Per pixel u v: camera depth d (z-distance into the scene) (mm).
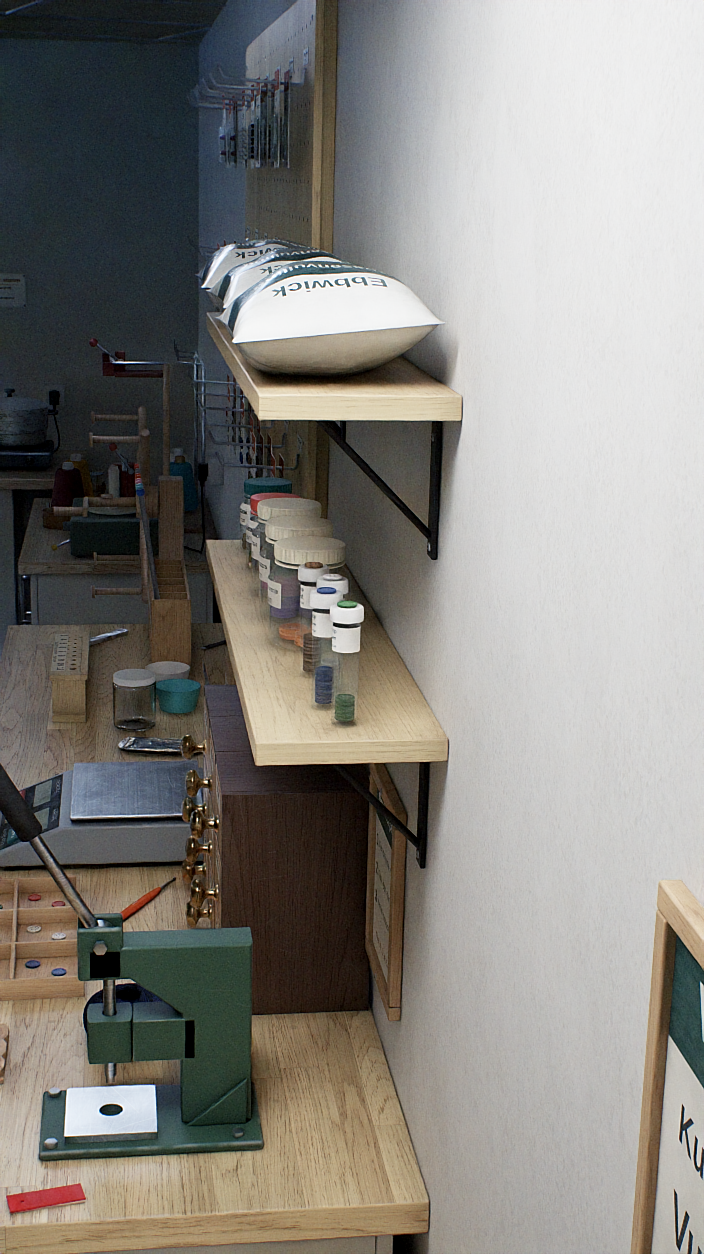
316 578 1627
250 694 1600
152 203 5930
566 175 1084
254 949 1931
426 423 1587
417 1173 1650
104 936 1644
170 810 2355
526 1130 1221
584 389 1047
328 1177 1640
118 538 4671
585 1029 1061
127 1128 1682
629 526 958
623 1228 985
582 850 1064
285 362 1438
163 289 6011
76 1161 1656
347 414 1403
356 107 2025
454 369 1452
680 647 873
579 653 1066
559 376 1106
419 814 1613
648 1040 888
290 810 1893
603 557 1010
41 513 5277
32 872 2333
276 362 1439
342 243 2164
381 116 1835
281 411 1395
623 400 967
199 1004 1676
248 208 3298
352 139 2062
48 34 5526
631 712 958
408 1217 1608
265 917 1922
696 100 840
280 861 1907
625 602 967
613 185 981
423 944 1634
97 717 3001
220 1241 1588
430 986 1599
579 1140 1078
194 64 5830
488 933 1341
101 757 2797
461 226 1416
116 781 2461
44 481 5531
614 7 976
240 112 3906
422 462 1610
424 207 1585
